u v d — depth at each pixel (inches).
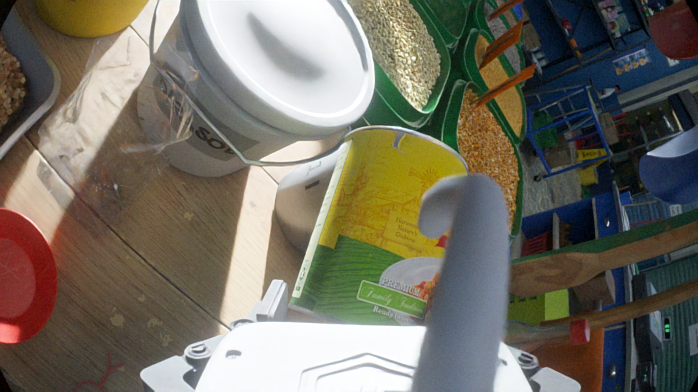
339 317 6.96
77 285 10.57
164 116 12.15
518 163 41.56
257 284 15.60
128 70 13.70
